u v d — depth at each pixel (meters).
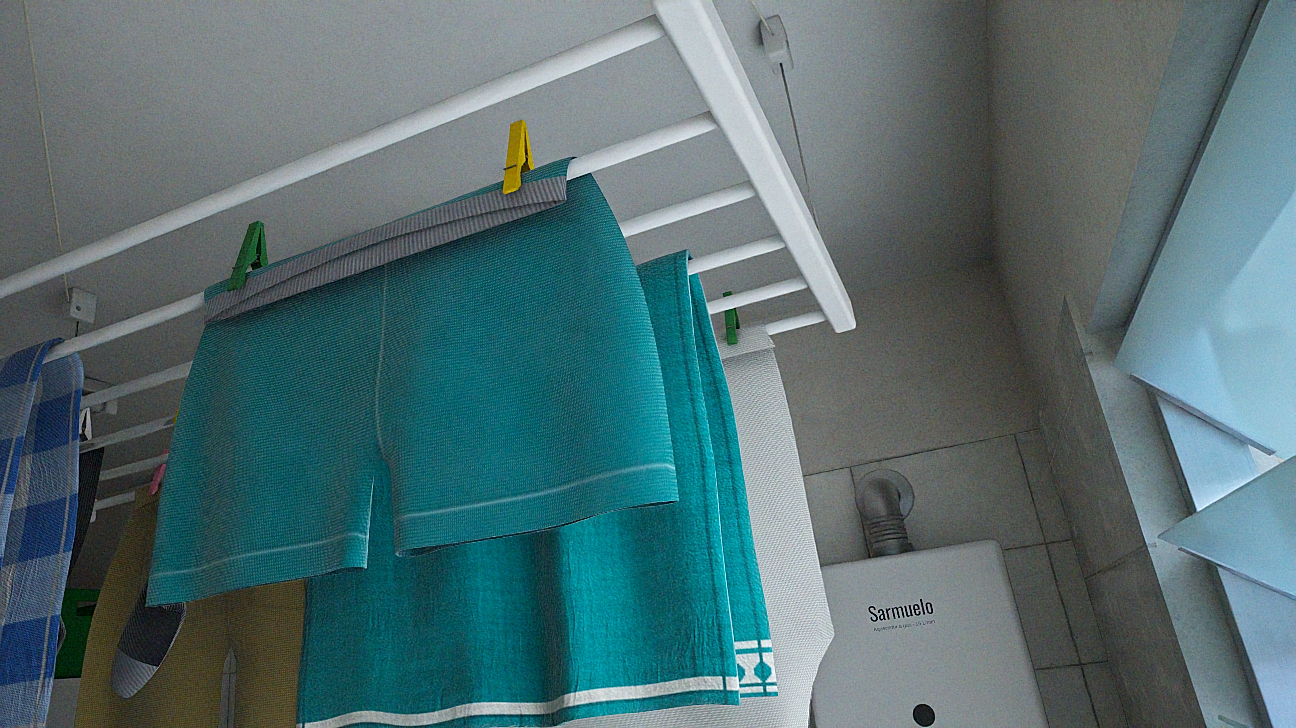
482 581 0.696
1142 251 0.693
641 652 0.644
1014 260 1.308
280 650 1.014
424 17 0.885
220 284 0.660
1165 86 0.476
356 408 0.577
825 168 1.260
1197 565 0.790
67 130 0.979
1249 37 0.434
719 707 0.792
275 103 0.980
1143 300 0.661
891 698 1.334
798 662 0.783
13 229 1.150
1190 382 0.742
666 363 0.683
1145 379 0.805
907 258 1.594
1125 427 0.844
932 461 1.567
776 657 0.786
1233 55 0.457
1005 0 0.850
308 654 0.747
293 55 0.912
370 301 0.609
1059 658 1.403
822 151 1.216
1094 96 0.616
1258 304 0.556
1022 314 1.385
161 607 0.862
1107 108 0.590
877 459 1.614
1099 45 0.570
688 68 0.467
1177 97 0.488
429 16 0.884
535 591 0.695
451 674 0.682
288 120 1.010
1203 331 0.641
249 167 1.086
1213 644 0.768
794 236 0.669
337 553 0.547
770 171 0.575
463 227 0.580
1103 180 0.652
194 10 0.839
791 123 1.142
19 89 0.910
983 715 1.279
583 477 0.492
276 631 1.024
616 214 1.310
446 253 0.594
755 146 0.545
